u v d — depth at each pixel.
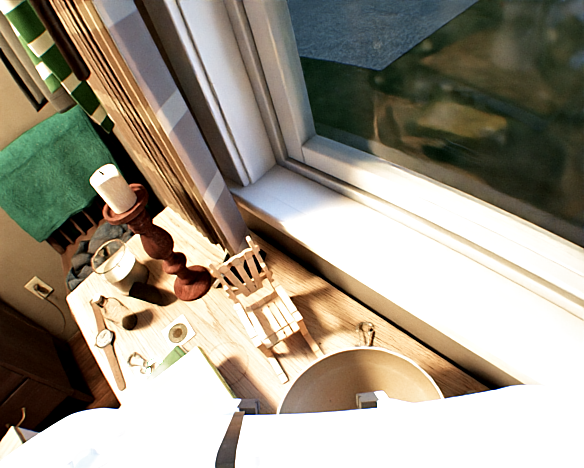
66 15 0.282
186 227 0.709
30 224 1.025
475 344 0.300
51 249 1.225
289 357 0.483
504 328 0.296
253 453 0.089
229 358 0.501
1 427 0.911
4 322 1.026
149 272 0.651
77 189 1.094
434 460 0.079
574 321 0.278
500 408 0.099
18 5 0.443
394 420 0.105
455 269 0.351
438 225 0.374
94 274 0.685
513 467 0.052
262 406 0.444
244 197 0.500
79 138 1.025
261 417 0.117
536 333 0.284
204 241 0.670
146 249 0.490
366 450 0.086
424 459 0.080
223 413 0.142
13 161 0.916
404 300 0.349
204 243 0.667
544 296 0.301
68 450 0.082
